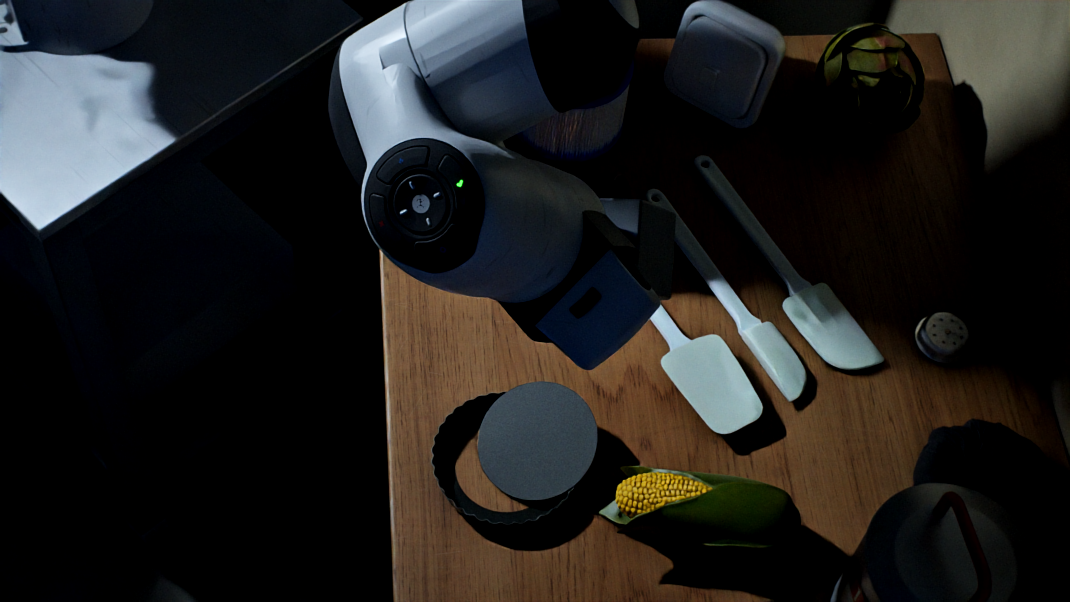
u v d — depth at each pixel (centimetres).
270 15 154.2
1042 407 131.5
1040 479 124.8
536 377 130.3
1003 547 109.9
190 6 154.2
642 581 120.8
